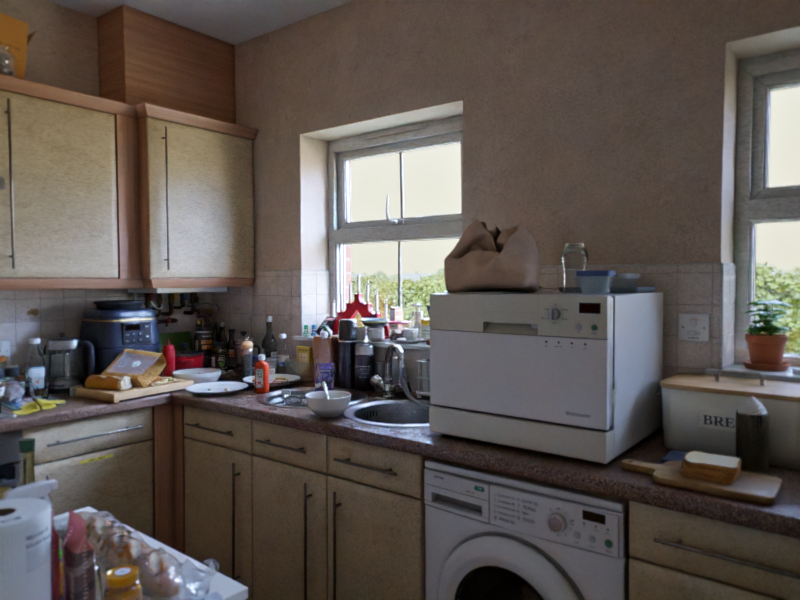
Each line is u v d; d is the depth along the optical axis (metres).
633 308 1.741
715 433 1.691
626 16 2.070
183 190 2.920
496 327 1.798
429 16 2.553
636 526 1.494
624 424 1.697
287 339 3.128
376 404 2.414
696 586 1.417
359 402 2.442
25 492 1.195
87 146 2.652
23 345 2.760
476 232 1.921
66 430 2.352
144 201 2.813
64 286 2.609
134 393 2.525
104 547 1.459
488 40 2.388
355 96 2.813
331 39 2.894
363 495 2.030
